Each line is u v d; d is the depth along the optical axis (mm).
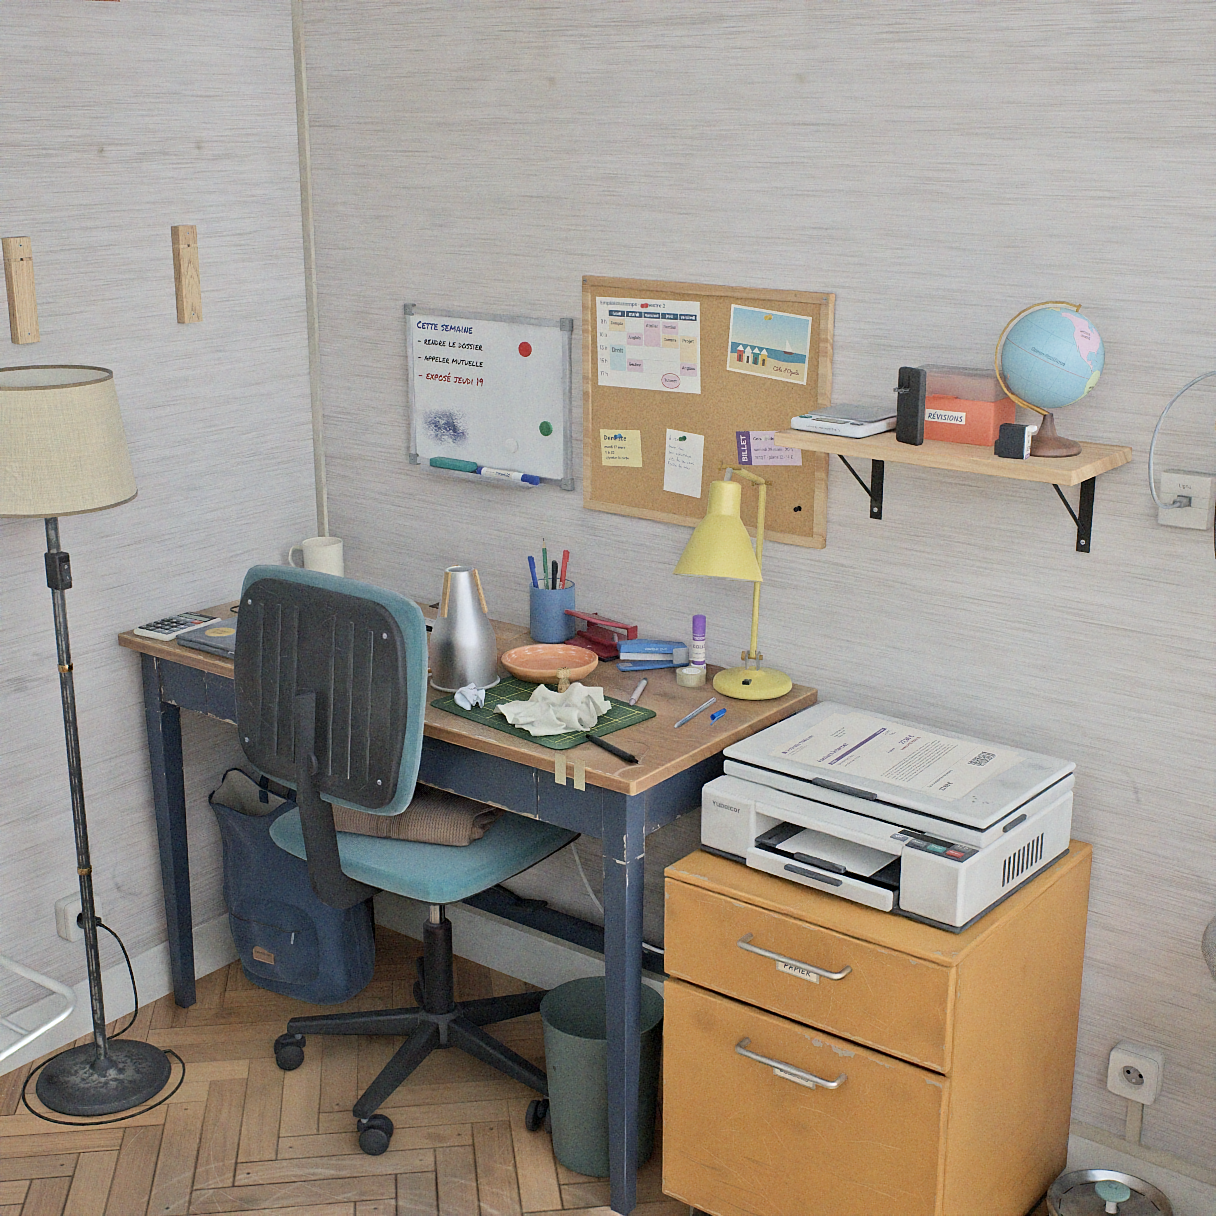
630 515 2944
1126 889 2554
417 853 2745
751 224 2690
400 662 2529
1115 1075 2590
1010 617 2570
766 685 2737
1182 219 2285
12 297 2799
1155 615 2431
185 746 3272
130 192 2964
